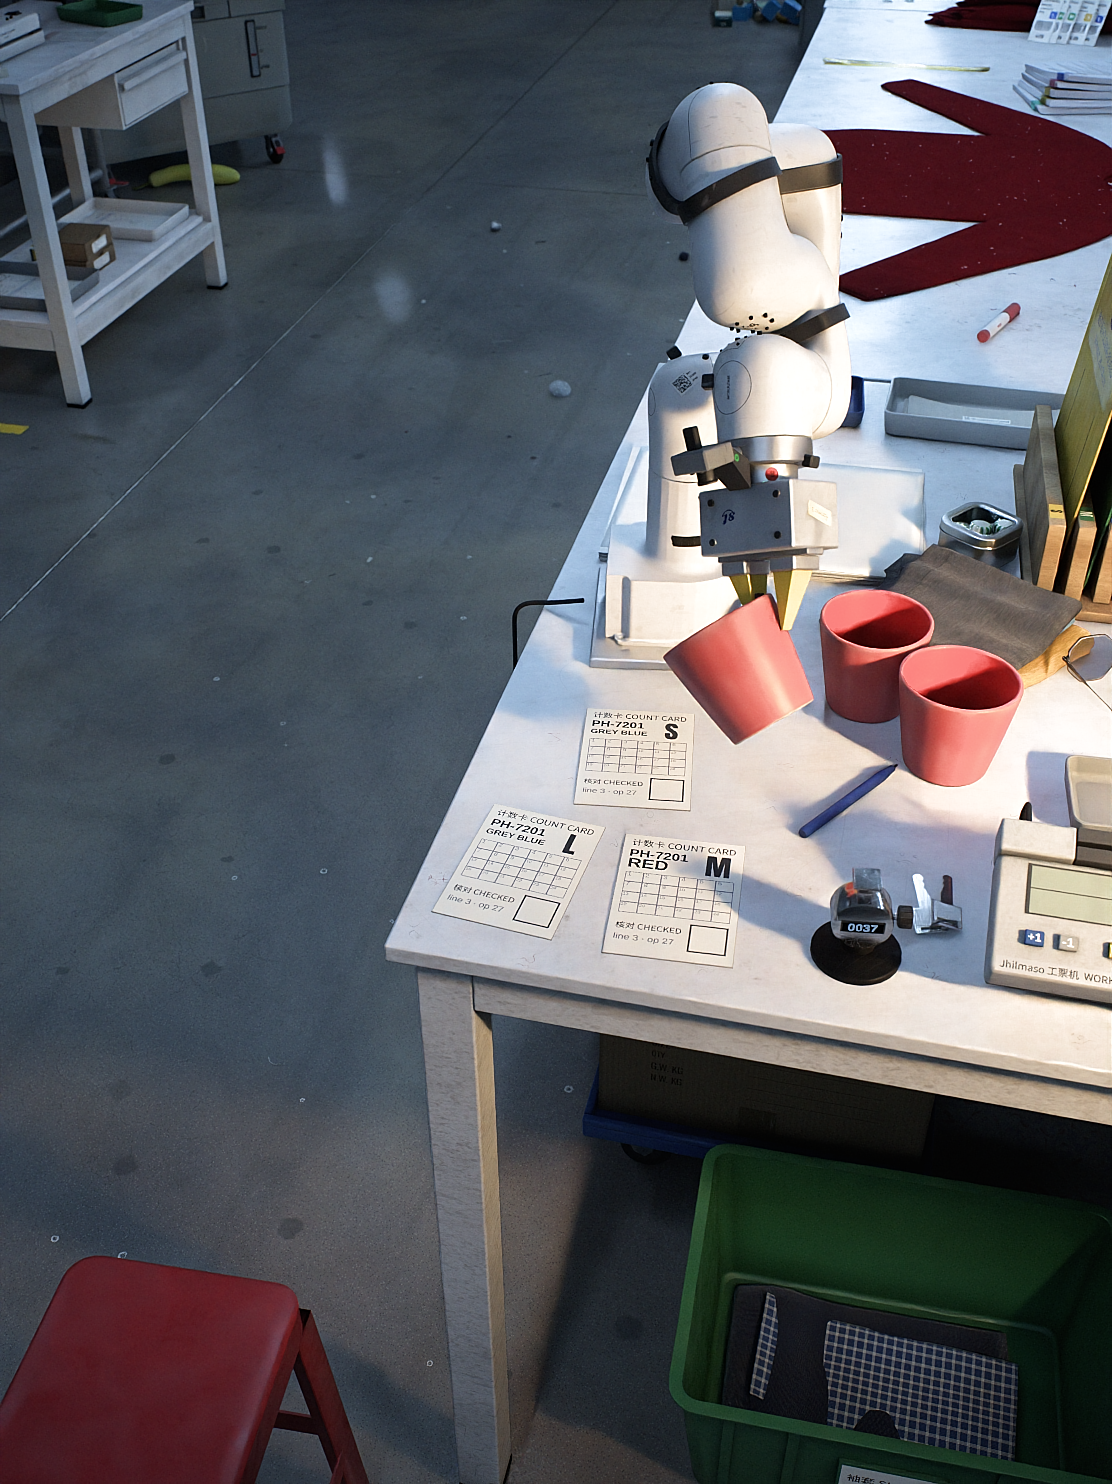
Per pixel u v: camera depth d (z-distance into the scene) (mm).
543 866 1288
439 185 5762
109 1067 2281
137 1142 2169
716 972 1188
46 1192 2102
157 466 3886
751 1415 1605
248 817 2752
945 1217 1858
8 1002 2390
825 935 1209
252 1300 1452
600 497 1824
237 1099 2230
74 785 2831
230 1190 2102
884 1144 1953
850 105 3244
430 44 7631
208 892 2591
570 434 4016
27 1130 2188
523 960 1200
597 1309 1950
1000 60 3553
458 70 7196
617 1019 1226
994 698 1379
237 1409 1364
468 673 3118
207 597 3367
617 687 1503
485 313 4711
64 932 2516
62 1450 1336
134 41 4160
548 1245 2027
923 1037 1132
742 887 1267
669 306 4745
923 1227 1874
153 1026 2347
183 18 4407
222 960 2460
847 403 1260
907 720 1352
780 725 1450
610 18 8080
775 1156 1873
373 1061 2286
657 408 1425
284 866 2643
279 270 5033
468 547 3537
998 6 3771
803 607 1620
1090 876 1143
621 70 7170
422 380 4305
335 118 6534
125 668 3143
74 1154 2153
